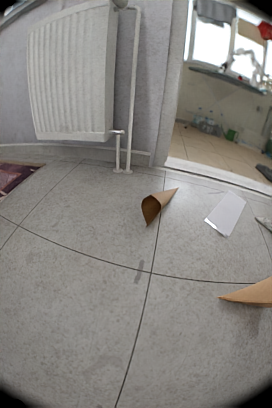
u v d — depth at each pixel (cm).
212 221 44.7
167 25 25.0
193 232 41.4
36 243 34.0
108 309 24.3
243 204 53.7
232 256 34.6
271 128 145.8
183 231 41.5
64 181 57.1
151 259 34.2
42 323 19.1
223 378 10.1
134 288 28.4
